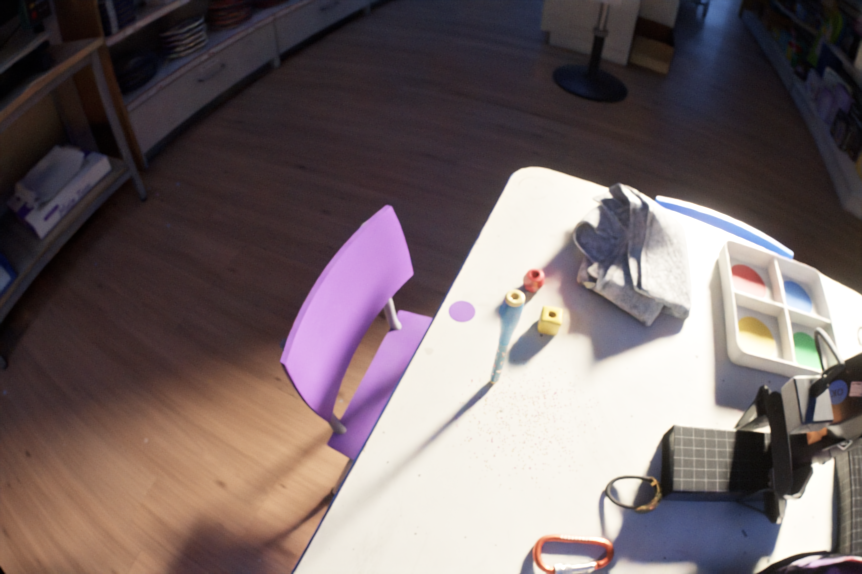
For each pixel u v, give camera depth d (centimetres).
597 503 41.6
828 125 217.8
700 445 41.9
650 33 278.0
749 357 49.6
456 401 49.0
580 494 42.3
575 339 54.4
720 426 46.4
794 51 272.3
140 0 159.5
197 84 181.9
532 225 66.5
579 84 218.4
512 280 59.9
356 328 68.8
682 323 56.0
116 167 144.9
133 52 172.2
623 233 60.9
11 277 106.1
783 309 54.8
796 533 36.1
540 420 47.7
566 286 59.5
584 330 55.2
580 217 68.1
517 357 52.7
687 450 41.7
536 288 57.5
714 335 54.8
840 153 193.7
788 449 33.9
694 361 52.3
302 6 225.2
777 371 49.7
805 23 275.3
